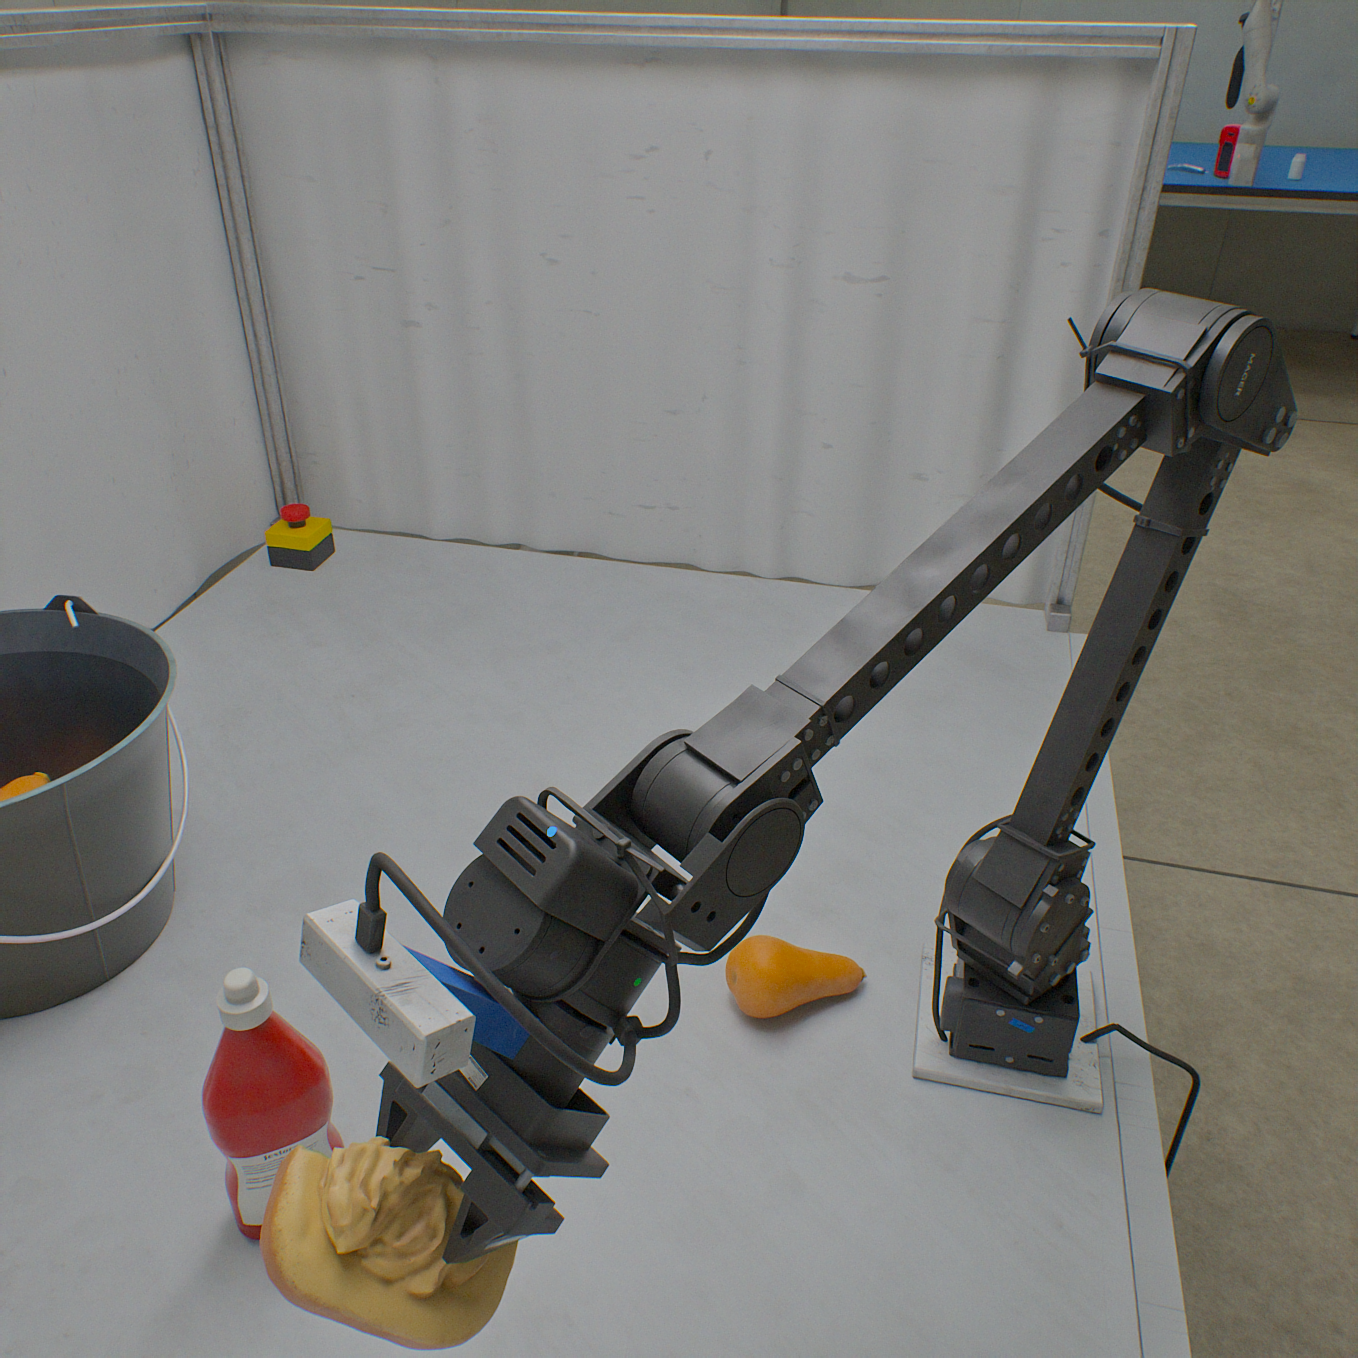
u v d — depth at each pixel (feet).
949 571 2.008
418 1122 1.862
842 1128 2.897
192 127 4.838
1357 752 8.741
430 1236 1.782
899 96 4.349
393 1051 1.475
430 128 4.823
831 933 3.474
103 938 3.186
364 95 4.810
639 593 5.322
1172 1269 2.609
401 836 3.835
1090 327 4.632
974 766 4.204
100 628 3.485
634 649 4.890
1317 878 7.532
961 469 5.004
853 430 5.024
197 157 4.892
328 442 5.671
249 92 4.914
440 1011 1.470
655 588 5.366
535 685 4.639
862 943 3.441
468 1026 1.471
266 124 4.961
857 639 1.970
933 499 5.117
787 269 4.747
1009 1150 2.850
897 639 1.960
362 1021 1.520
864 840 3.843
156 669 3.356
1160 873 7.553
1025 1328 2.482
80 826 2.937
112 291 4.516
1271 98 13.846
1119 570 2.587
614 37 4.359
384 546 5.714
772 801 1.773
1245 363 2.163
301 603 5.203
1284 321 18.839
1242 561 11.510
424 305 5.203
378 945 1.548
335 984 1.557
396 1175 1.768
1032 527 2.088
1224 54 17.261
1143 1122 2.936
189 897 3.579
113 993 3.248
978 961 2.991
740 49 4.395
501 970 1.625
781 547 5.390
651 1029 1.782
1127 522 12.286
